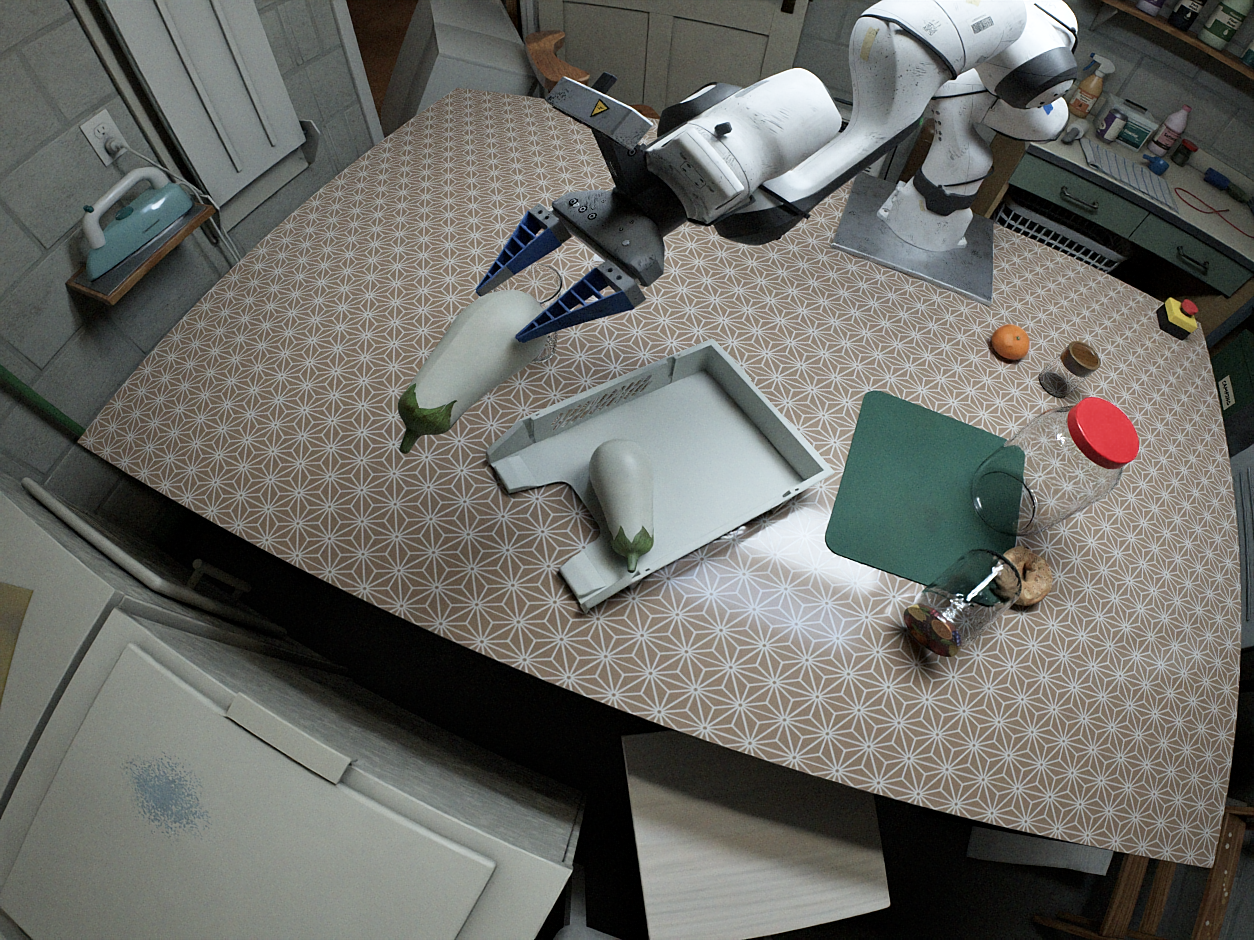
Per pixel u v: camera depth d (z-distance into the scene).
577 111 0.357
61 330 0.958
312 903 0.487
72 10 0.608
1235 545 0.763
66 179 0.806
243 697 0.580
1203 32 0.977
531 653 0.674
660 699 0.655
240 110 1.033
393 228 1.001
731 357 0.878
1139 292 1.042
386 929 0.482
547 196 1.048
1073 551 0.752
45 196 0.783
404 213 1.022
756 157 0.431
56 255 0.869
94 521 0.973
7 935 0.405
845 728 0.642
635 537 0.684
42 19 0.572
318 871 0.505
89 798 0.506
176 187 0.942
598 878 1.267
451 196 1.046
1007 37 0.411
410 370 0.850
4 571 0.646
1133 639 0.690
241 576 1.579
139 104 0.845
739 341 0.894
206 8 0.796
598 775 1.389
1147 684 0.659
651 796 0.774
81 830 0.486
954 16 0.395
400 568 0.713
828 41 1.731
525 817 0.735
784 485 0.777
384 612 1.557
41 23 0.575
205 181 1.061
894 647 0.687
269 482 0.759
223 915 0.467
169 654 0.619
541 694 1.479
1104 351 0.942
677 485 0.771
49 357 0.956
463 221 1.010
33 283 0.848
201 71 0.885
